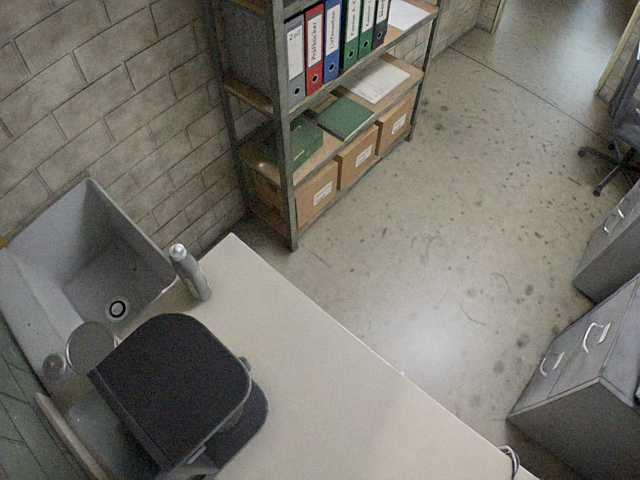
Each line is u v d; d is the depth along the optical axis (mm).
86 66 1013
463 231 2120
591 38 3193
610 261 1656
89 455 762
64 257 1301
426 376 1742
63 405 826
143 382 554
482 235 2108
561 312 1879
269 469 779
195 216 1838
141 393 546
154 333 593
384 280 1980
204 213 1881
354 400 855
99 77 1072
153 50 1158
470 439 804
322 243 2083
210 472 694
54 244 1240
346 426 826
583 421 1206
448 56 2891
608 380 1027
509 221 2153
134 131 1297
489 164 2356
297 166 1698
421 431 817
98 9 933
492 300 1921
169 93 1315
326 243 2083
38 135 1013
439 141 2442
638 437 1022
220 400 545
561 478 1471
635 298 1159
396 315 1889
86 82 1047
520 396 1661
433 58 2871
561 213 2182
